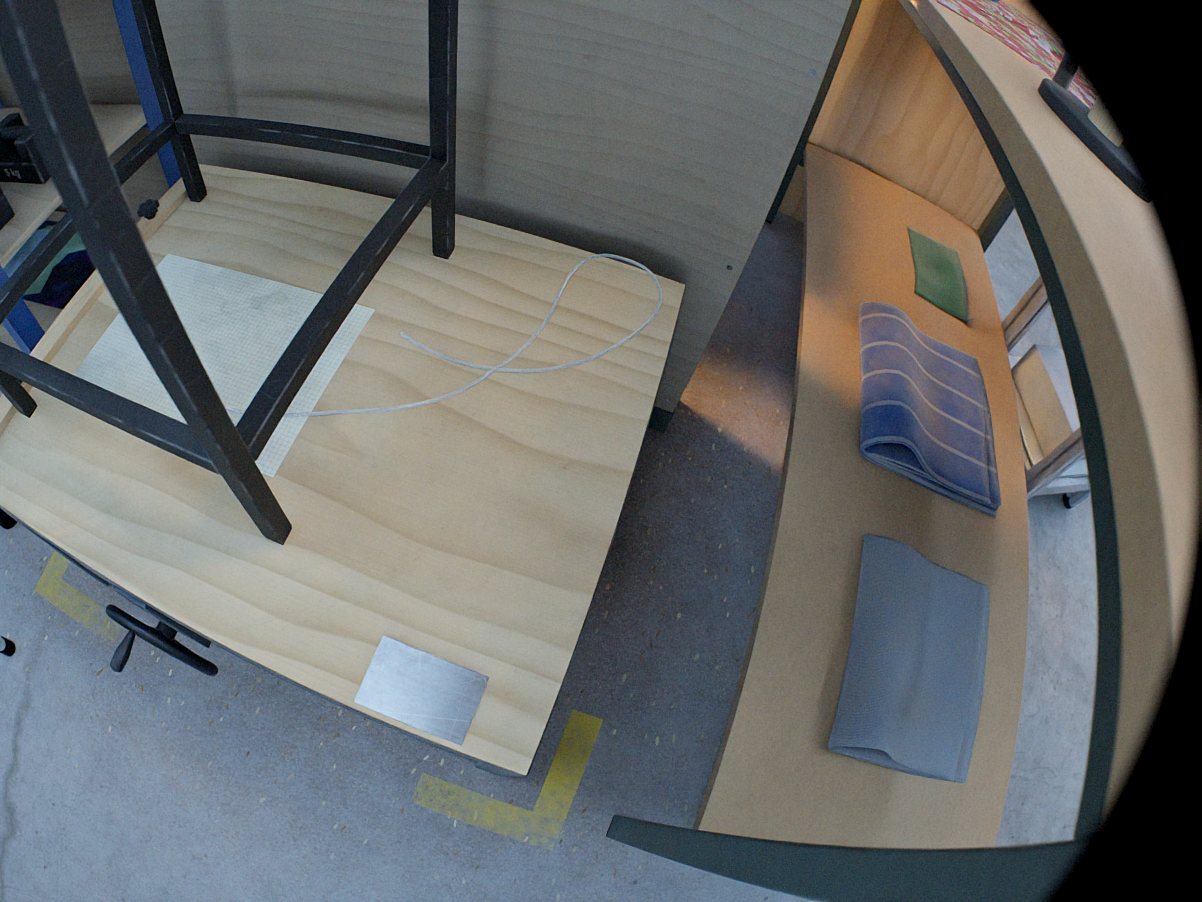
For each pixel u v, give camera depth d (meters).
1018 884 0.123
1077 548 0.970
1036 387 0.908
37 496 0.539
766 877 0.318
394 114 0.686
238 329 0.640
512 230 0.722
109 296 0.663
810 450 0.764
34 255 0.511
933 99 0.906
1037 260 0.241
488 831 0.752
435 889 0.709
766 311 1.193
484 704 0.481
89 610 0.854
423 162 0.580
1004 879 0.132
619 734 0.821
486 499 0.563
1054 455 0.812
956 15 0.338
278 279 0.675
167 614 0.509
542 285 0.682
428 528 0.548
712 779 0.584
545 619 0.515
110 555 0.517
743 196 0.616
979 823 0.524
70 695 0.787
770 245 1.293
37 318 0.923
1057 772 0.740
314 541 0.537
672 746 0.813
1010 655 0.631
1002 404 0.831
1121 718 0.097
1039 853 0.122
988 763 0.562
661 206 0.675
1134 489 0.122
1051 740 0.774
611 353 0.643
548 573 0.534
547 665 0.497
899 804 0.550
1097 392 0.152
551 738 0.817
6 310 0.493
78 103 0.170
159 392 0.600
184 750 0.772
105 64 0.700
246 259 0.689
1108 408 0.143
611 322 0.662
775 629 0.654
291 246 0.700
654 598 0.915
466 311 0.660
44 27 0.133
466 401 0.608
